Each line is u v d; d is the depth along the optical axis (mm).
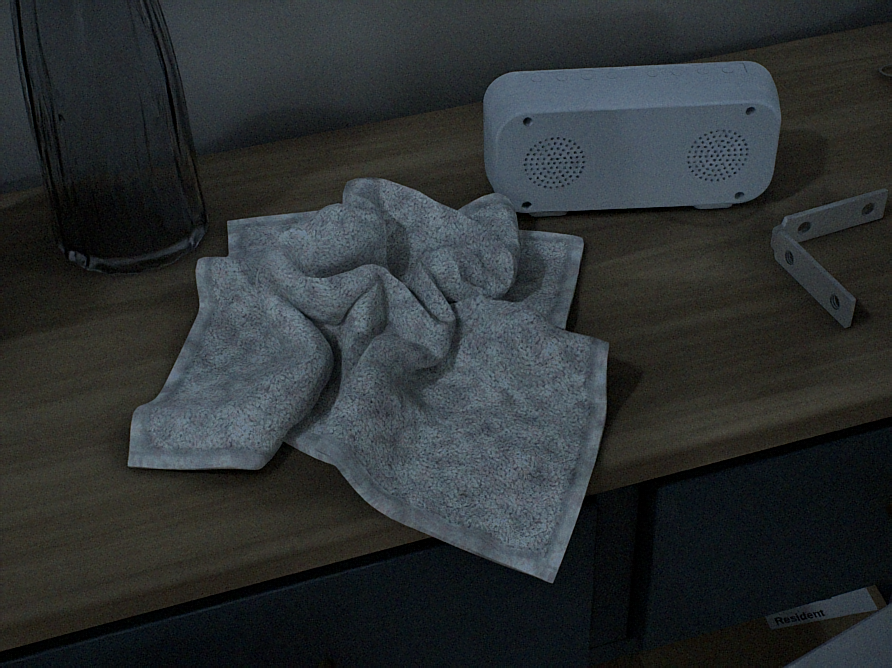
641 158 703
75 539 565
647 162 704
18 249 720
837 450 637
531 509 575
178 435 589
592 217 727
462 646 641
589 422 601
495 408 610
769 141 699
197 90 782
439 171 765
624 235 714
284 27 775
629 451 596
